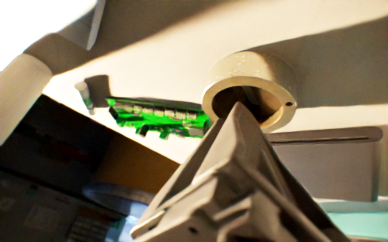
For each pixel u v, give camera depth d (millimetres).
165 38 169
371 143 183
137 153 868
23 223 1672
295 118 208
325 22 130
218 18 145
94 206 1563
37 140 1650
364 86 159
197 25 153
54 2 150
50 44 208
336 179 250
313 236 68
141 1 149
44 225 1735
